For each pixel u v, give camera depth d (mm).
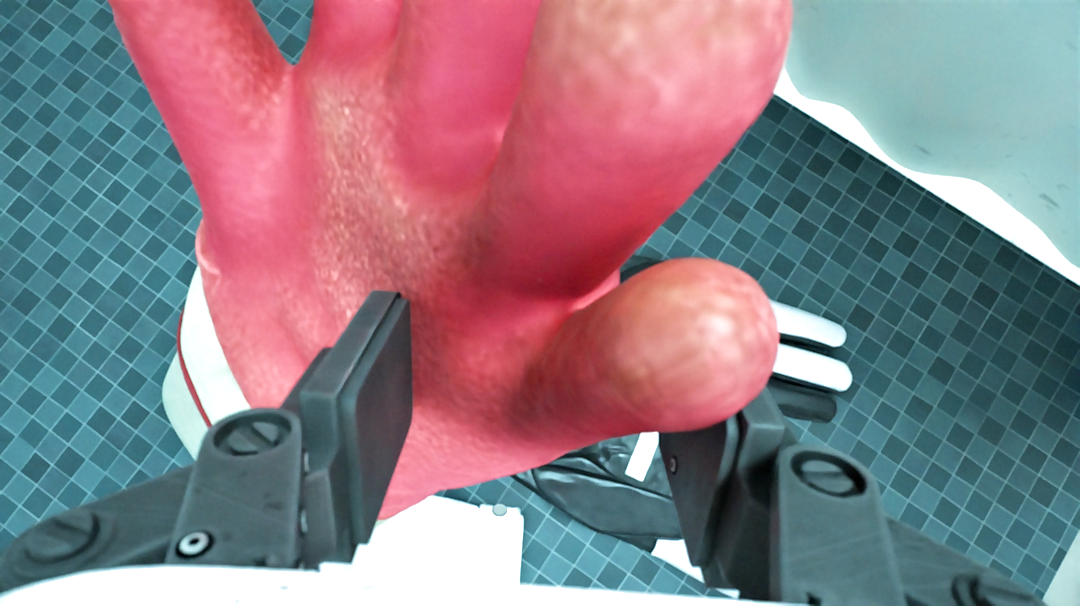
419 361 125
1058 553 430
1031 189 443
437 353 120
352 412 85
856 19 393
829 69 440
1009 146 414
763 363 67
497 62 85
